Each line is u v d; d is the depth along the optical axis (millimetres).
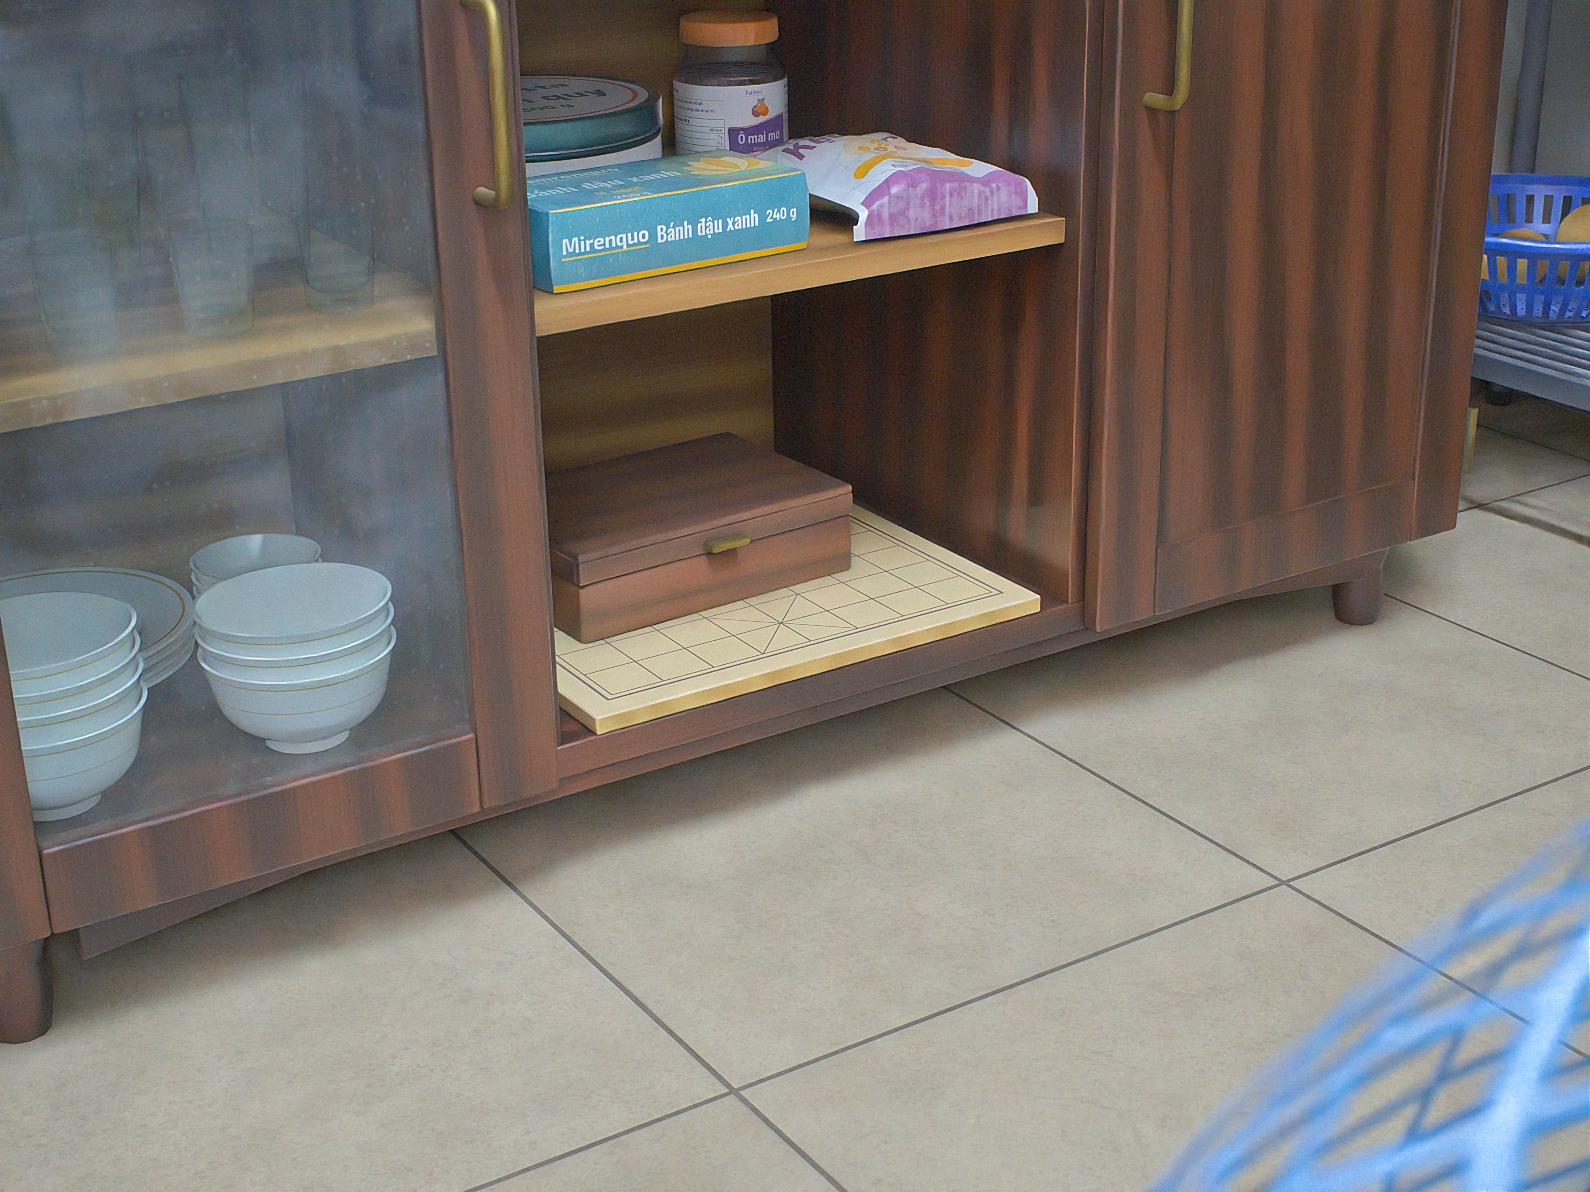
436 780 1322
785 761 1592
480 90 1203
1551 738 1605
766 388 1852
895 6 1597
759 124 1642
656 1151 1177
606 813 1525
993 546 1640
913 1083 1229
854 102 1666
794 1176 1156
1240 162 1519
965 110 1555
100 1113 1216
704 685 1434
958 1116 1201
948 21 1550
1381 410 1671
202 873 1259
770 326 1835
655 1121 1201
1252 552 1636
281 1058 1262
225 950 1369
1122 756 1591
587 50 1672
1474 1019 183
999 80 1517
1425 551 1943
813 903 1409
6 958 1255
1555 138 2249
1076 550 1567
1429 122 1605
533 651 1331
